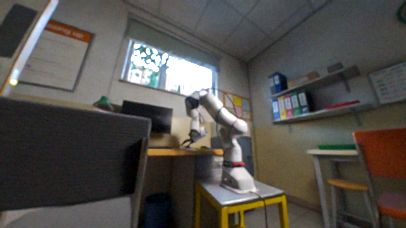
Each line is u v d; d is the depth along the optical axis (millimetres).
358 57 1162
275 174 1767
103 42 1269
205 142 1648
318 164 967
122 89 1268
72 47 1107
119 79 1257
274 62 2040
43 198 235
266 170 1903
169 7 1573
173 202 1134
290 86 1518
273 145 1861
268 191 563
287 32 1878
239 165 632
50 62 1000
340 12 1322
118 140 322
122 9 1460
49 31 1037
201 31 1915
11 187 210
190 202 802
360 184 870
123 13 1456
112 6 1403
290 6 1517
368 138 560
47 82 965
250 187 561
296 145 1577
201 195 792
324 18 1461
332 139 1269
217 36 1999
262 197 491
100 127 300
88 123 286
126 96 1274
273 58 2067
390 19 986
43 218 409
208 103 705
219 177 822
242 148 1442
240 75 2421
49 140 246
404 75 895
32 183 227
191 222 749
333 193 943
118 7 1439
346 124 1187
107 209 511
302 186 1448
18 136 220
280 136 1785
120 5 1458
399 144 475
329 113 1219
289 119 1512
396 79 931
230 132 673
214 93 2061
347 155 831
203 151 853
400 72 915
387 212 503
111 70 1253
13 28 466
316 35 1525
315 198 1318
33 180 228
